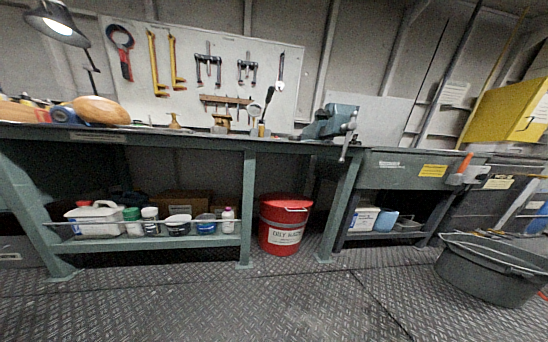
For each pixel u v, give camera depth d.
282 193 0.979
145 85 0.880
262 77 0.946
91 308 0.566
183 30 0.815
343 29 0.970
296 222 0.812
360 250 1.009
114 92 0.951
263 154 1.231
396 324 0.564
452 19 1.034
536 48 1.189
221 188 1.291
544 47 1.139
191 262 0.824
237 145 0.571
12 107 0.547
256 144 0.579
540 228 1.322
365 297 0.668
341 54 1.020
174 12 0.835
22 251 0.694
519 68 1.231
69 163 0.725
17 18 0.783
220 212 0.928
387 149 0.693
